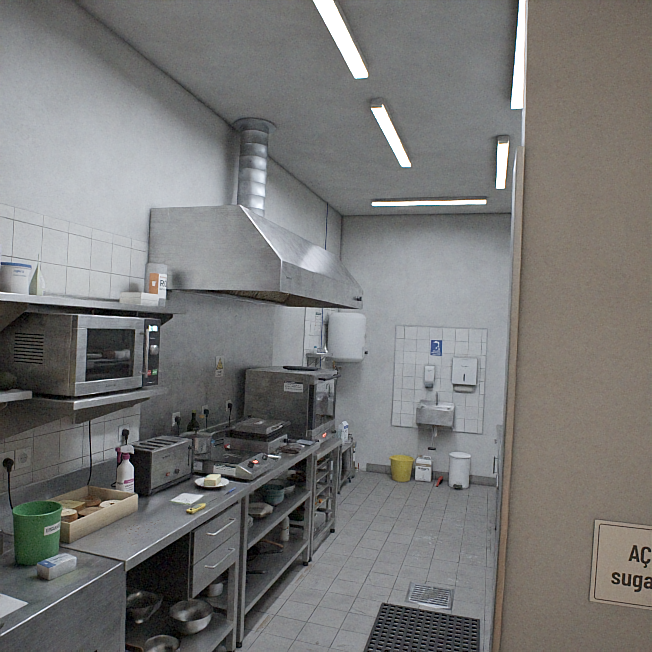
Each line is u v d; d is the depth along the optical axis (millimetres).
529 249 786
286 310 5030
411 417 6398
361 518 4881
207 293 3362
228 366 3951
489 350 6151
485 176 4754
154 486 2498
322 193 5643
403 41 2592
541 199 782
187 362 3409
